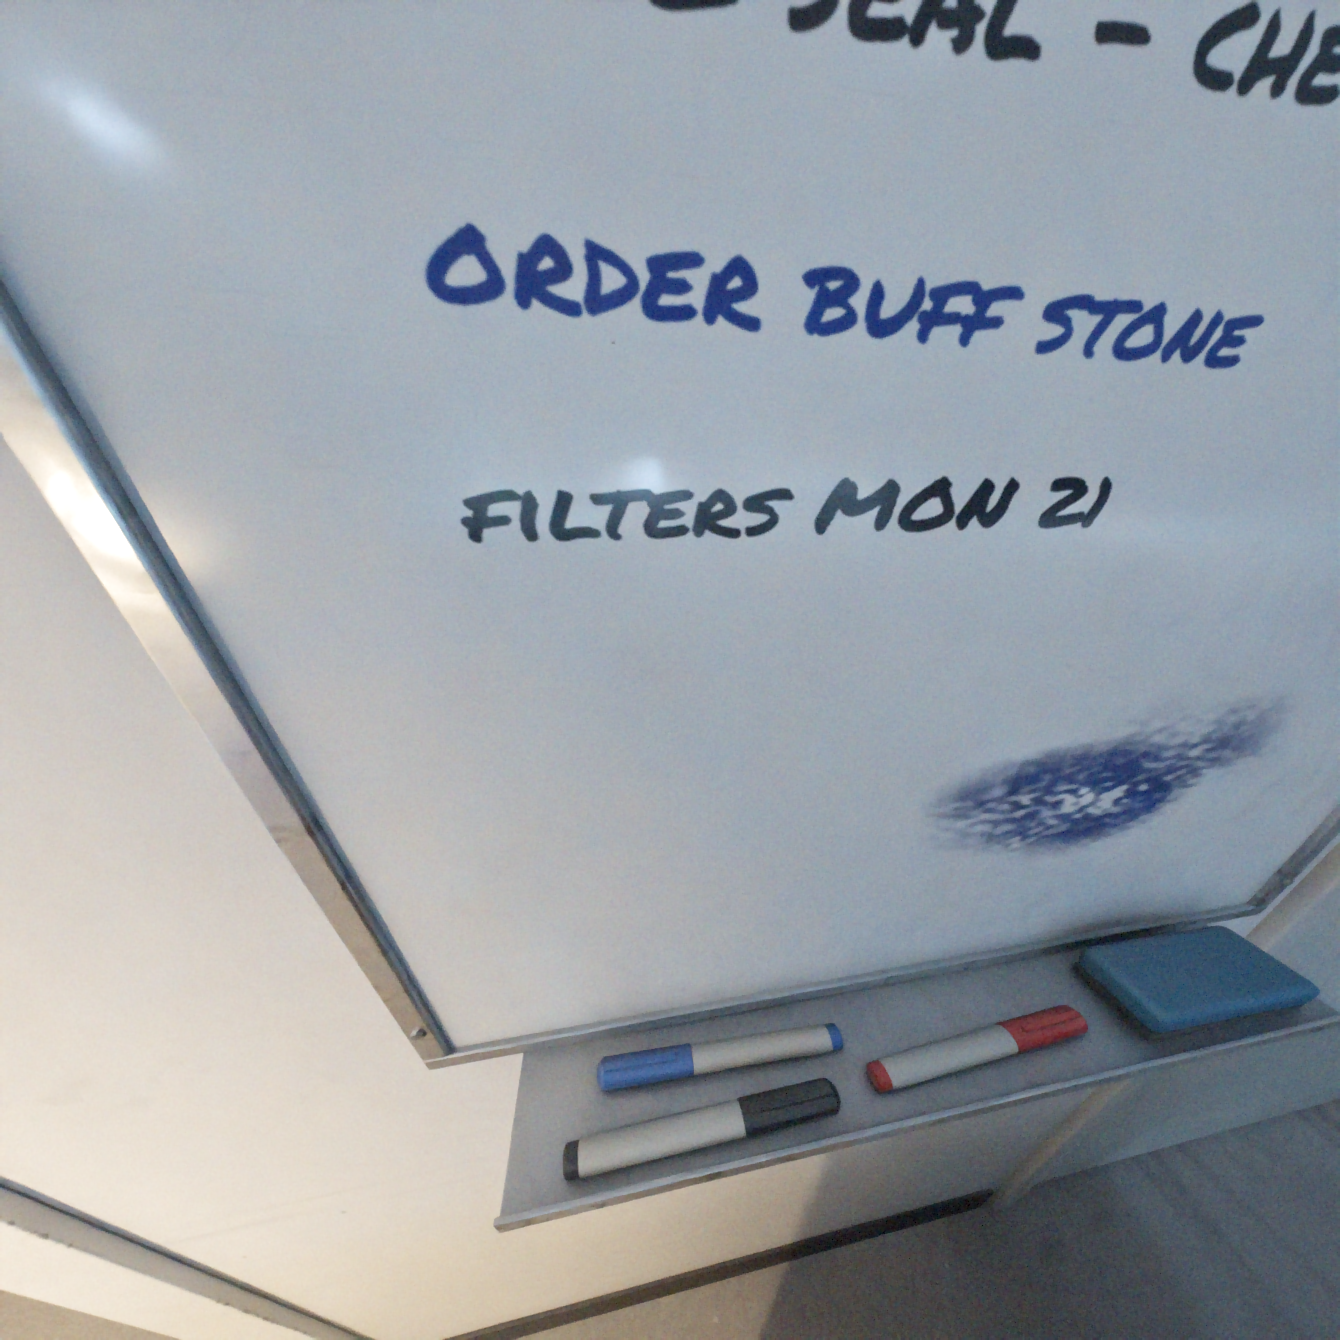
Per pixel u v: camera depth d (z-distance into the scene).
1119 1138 0.723
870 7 0.093
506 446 0.118
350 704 0.145
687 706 0.167
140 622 0.120
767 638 0.159
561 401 0.116
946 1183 0.660
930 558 0.155
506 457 0.120
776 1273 0.698
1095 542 0.163
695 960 0.249
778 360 0.120
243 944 0.202
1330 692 0.230
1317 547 0.182
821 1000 0.283
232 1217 0.328
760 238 0.107
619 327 0.111
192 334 0.099
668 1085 0.241
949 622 0.169
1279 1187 0.782
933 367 0.127
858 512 0.143
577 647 0.149
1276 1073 0.690
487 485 0.122
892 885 0.246
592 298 0.107
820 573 0.151
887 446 0.135
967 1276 0.693
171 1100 0.249
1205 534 0.170
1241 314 0.134
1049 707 0.200
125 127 0.084
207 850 0.176
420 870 0.184
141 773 0.156
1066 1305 0.667
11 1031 0.204
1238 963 0.279
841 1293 0.680
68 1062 0.220
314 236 0.095
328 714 0.145
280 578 0.124
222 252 0.094
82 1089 0.231
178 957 0.200
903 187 0.107
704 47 0.091
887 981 0.290
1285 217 0.124
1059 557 0.164
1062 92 0.104
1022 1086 0.239
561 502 0.127
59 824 0.160
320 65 0.084
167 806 0.164
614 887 0.209
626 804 0.185
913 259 0.114
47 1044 0.212
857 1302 0.672
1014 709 0.197
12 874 0.167
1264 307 0.134
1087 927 0.311
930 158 0.105
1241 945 0.290
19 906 0.174
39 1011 0.201
